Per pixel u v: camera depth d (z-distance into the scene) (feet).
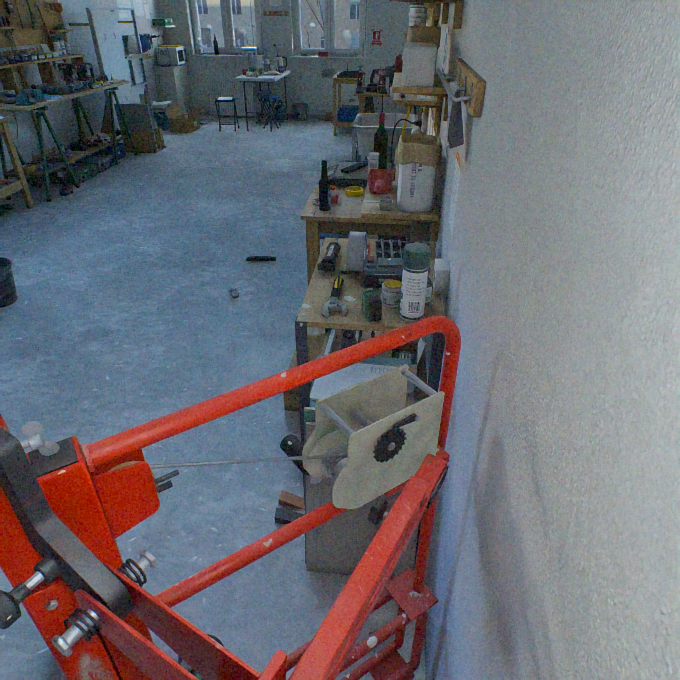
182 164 20.384
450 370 2.738
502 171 2.689
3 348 9.378
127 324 10.106
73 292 11.225
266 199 16.721
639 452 1.097
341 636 1.512
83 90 17.815
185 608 5.341
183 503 6.470
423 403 2.531
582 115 1.562
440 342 4.439
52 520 1.550
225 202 16.444
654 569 1.011
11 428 7.603
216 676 1.538
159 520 6.254
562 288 1.647
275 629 5.165
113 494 1.825
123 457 1.896
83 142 18.871
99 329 9.945
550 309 1.756
